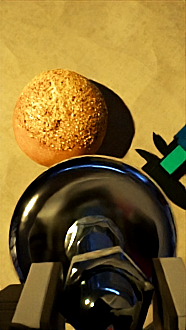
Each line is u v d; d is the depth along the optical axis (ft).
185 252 1.553
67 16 1.593
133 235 0.660
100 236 0.585
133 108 1.584
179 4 1.634
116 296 0.366
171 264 0.435
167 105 1.595
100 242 0.544
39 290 0.394
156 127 1.585
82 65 1.582
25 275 0.659
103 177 0.657
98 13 1.604
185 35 1.625
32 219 0.655
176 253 0.678
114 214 0.658
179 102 1.600
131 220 0.659
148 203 0.660
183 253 1.552
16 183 1.523
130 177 0.662
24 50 1.569
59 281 0.434
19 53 1.566
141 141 1.575
